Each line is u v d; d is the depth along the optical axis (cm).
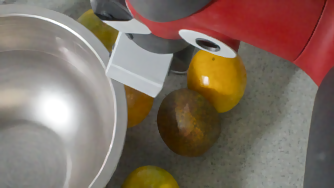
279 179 101.9
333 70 51.9
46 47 100.8
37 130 103.7
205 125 96.5
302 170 102.6
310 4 56.0
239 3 56.1
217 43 60.6
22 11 96.5
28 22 97.4
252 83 108.0
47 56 101.7
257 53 110.2
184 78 108.0
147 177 93.1
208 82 100.3
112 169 87.8
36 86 103.8
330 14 56.1
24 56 102.2
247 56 109.9
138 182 93.0
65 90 103.0
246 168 102.5
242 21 57.0
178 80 107.8
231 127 105.0
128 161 102.3
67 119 103.3
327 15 56.1
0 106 103.8
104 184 87.0
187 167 102.2
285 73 108.9
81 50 97.2
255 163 102.8
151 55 72.9
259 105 106.6
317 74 58.0
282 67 109.3
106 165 88.0
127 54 72.6
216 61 100.6
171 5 56.8
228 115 105.8
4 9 96.6
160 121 97.6
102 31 102.0
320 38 56.7
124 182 94.3
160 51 69.7
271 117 105.8
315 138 48.2
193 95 97.3
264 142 104.2
